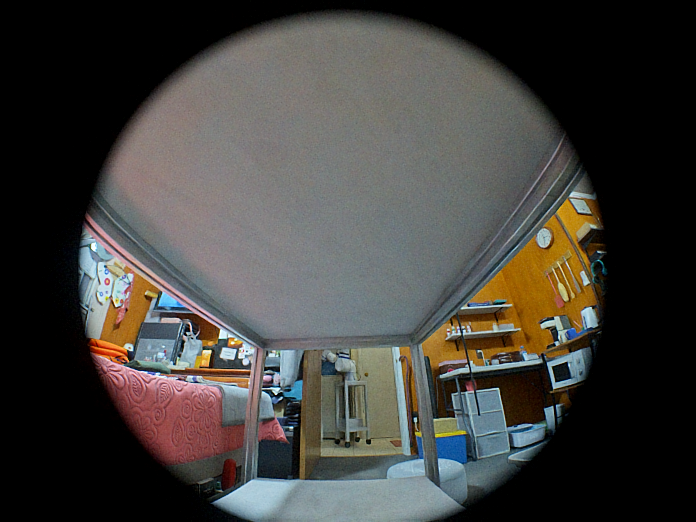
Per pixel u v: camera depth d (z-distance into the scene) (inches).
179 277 19.79
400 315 31.39
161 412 22.45
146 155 10.11
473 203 13.81
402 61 7.50
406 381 93.75
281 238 16.43
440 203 13.84
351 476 59.51
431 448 31.65
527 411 85.62
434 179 12.29
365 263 19.61
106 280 78.17
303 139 10.23
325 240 16.75
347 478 57.81
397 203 13.81
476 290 20.85
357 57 7.41
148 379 22.41
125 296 88.45
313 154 10.92
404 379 95.94
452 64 7.44
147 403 20.88
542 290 91.02
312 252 18.02
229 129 9.56
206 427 30.31
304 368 67.14
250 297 25.12
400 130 9.93
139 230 14.91
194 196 12.74
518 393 89.77
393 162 11.39
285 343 40.58
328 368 150.11
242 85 8.03
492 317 107.72
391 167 11.64
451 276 22.02
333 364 150.99
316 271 20.59
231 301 25.99
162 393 23.58
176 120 8.87
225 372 79.20
